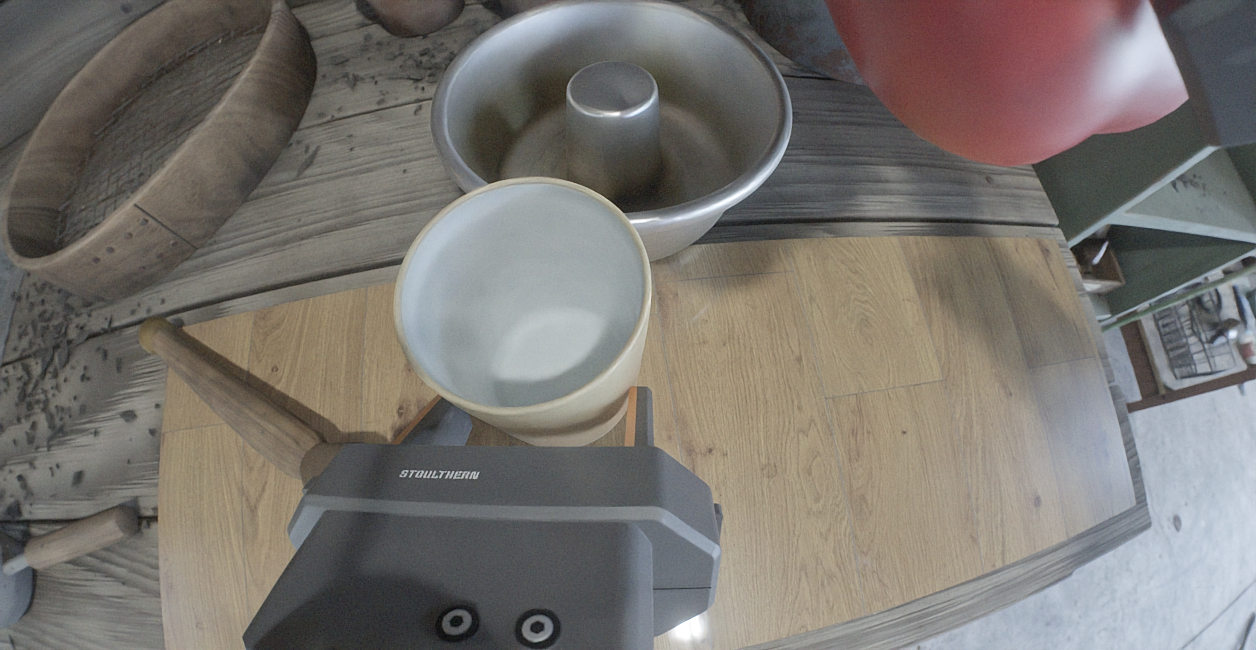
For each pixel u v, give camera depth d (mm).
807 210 272
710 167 268
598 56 248
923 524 223
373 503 95
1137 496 244
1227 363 1138
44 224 202
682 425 227
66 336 206
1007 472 235
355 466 105
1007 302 266
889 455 232
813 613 208
